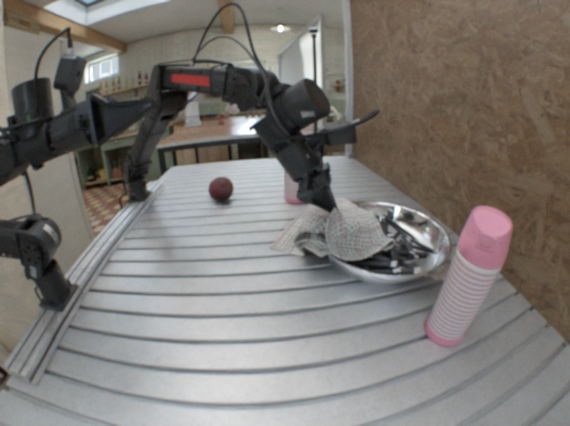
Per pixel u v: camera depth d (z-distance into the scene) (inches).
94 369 8.71
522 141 11.51
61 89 7.68
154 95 17.48
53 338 9.17
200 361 10.64
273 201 29.01
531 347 7.77
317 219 17.98
